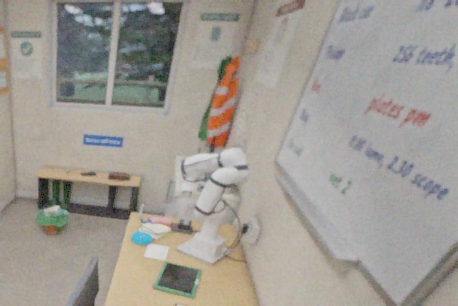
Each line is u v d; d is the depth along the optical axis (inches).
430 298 22.95
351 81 37.65
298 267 43.91
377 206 29.75
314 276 39.45
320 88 45.47
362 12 37.40
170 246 70.39
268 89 71.77
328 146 40.66
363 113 34.30
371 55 34.39
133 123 129.97
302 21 57.78
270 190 59.85
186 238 73.39
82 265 114.93
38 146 146.06
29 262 116.15
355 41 38.05
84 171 146.55
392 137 29.21
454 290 21.20
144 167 139.75
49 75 129.59
